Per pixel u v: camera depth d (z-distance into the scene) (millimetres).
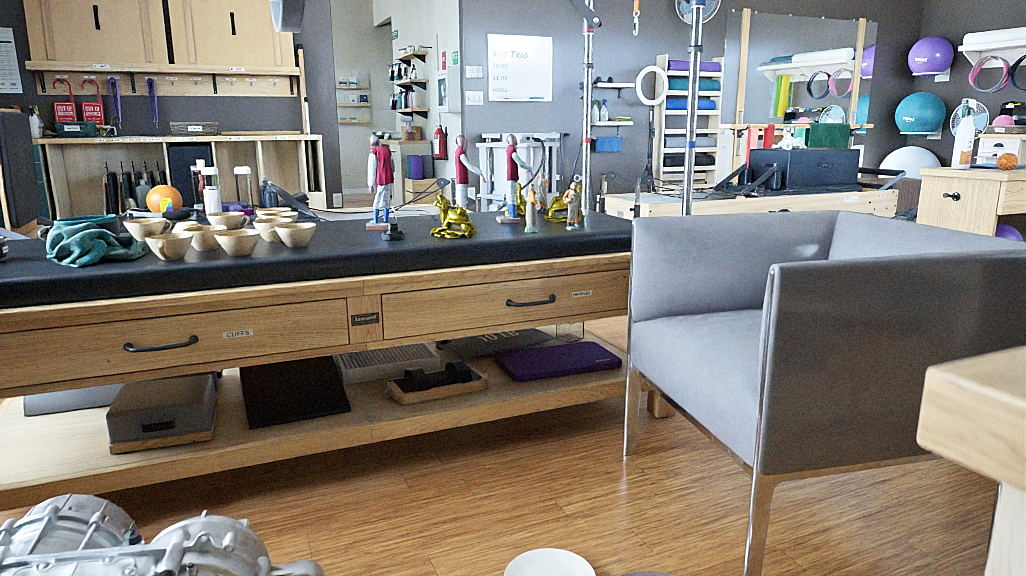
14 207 3040
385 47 9401
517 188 2452
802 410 1300
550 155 4802
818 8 7238
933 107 7466
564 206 2252
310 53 5317
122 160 4939
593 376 2222
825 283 1247
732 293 1830
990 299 1343
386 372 2208
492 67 5925
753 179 5254
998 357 286
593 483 1867
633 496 1801
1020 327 1376
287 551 1574
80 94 4755
